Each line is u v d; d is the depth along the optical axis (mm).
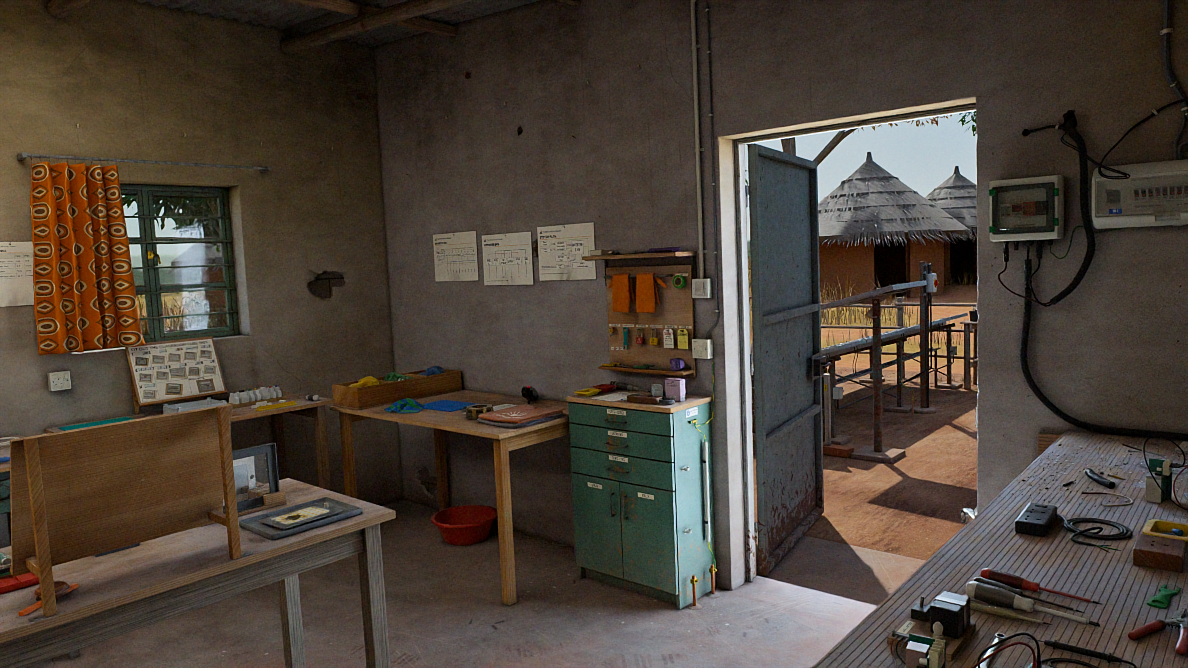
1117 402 2556
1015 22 2647
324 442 4236
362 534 2137
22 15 3629
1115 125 2488
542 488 4397
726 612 3411
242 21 4377
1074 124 2580
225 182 4365
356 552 2123
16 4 3610
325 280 4856
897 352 7418
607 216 3905
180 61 4168
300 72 4679
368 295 5069
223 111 4346
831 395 6327
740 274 3589
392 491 5239
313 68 4741
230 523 1830
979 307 2810
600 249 3955
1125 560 1551
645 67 3671
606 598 3610
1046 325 2673
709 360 3589
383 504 5189
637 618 3393
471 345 4687
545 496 4388
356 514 2136
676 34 3542
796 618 3323
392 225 5093
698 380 3639
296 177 4678
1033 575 1505
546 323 4253
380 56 5012
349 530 2062
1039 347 2693
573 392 4170
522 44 4178
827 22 3077
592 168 3940
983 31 2715
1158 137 2417
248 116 4453
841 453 5870
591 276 4004
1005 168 2712
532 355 4349
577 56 3935
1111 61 2478
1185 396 2433
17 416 3658
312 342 4783
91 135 3861
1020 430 2758
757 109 3313
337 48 4857
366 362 5070
